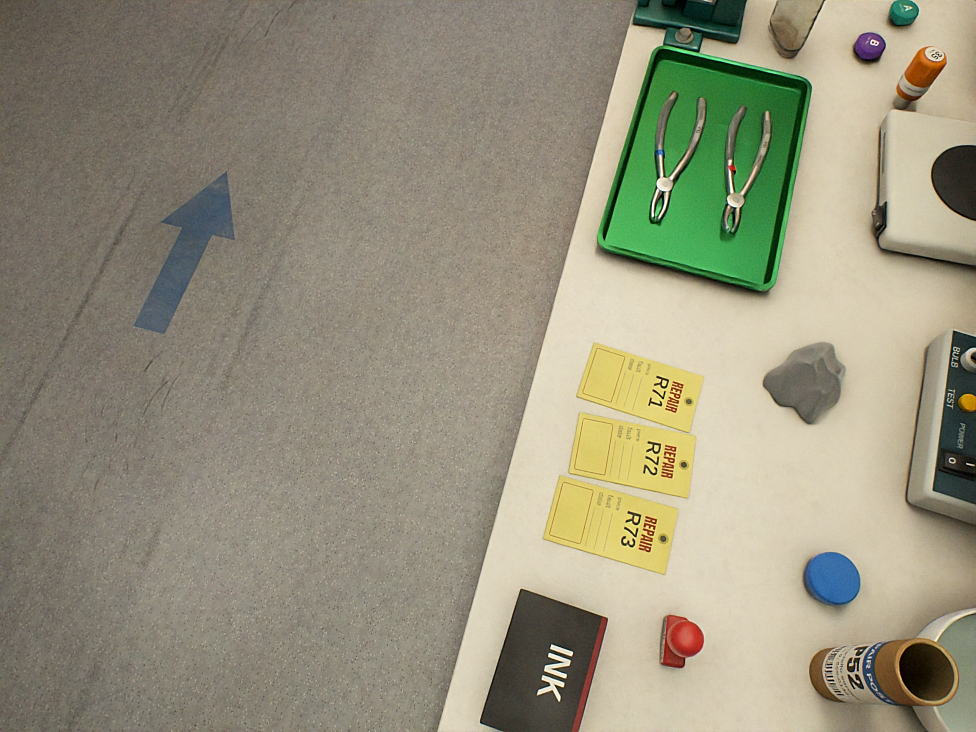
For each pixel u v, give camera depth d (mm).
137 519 1596
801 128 831
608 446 712
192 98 2031
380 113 2001
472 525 1582
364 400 1692
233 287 1807
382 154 1950
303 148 1961
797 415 722
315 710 1450
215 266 1830
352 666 1480
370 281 1808
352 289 1800
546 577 668
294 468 1634
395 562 1555
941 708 610
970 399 675
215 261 1835
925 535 677
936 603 654
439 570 1548
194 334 1761
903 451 707
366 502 1604
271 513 1598
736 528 682
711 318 763
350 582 1541
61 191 1921
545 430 720
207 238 1860
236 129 1988
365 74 2054
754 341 752
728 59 892
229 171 1937
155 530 1587
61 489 1623
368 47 2091
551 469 705
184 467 1639
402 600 1526
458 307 1778
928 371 720
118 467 1641
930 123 813
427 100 2016
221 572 1552
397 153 1951
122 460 1646
